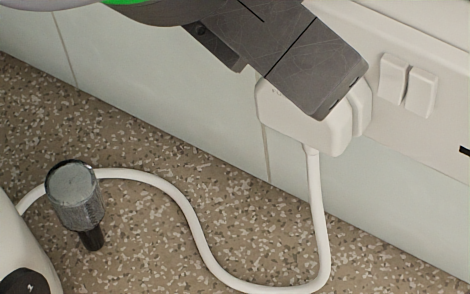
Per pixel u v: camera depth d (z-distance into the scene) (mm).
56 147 766
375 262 720
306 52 378
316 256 723
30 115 778
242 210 739
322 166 686
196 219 731
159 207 743
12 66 797
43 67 787
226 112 695
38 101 783
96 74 750
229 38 383
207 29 396
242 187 747
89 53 729
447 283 711
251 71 638
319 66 378
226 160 752
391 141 542
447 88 481
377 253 722
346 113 506
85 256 729
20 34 762
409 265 718
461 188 620
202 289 716
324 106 383
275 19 380
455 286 710
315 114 381
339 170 679
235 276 719
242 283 710
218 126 717
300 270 719
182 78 689
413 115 513
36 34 748
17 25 753
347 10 481
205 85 681
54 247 733
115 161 759
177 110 729
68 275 724
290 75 379
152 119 761
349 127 515
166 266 724
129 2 342
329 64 377
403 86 491
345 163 668
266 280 717
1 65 798
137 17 372
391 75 488
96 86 766
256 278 718
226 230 734
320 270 670
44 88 788
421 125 516
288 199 741
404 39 473
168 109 735
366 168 659
